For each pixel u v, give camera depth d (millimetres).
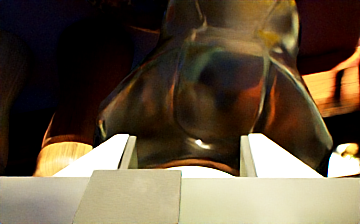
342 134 556
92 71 511
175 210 93
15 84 544
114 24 532
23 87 558
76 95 502
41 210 97
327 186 101
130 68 541
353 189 100
